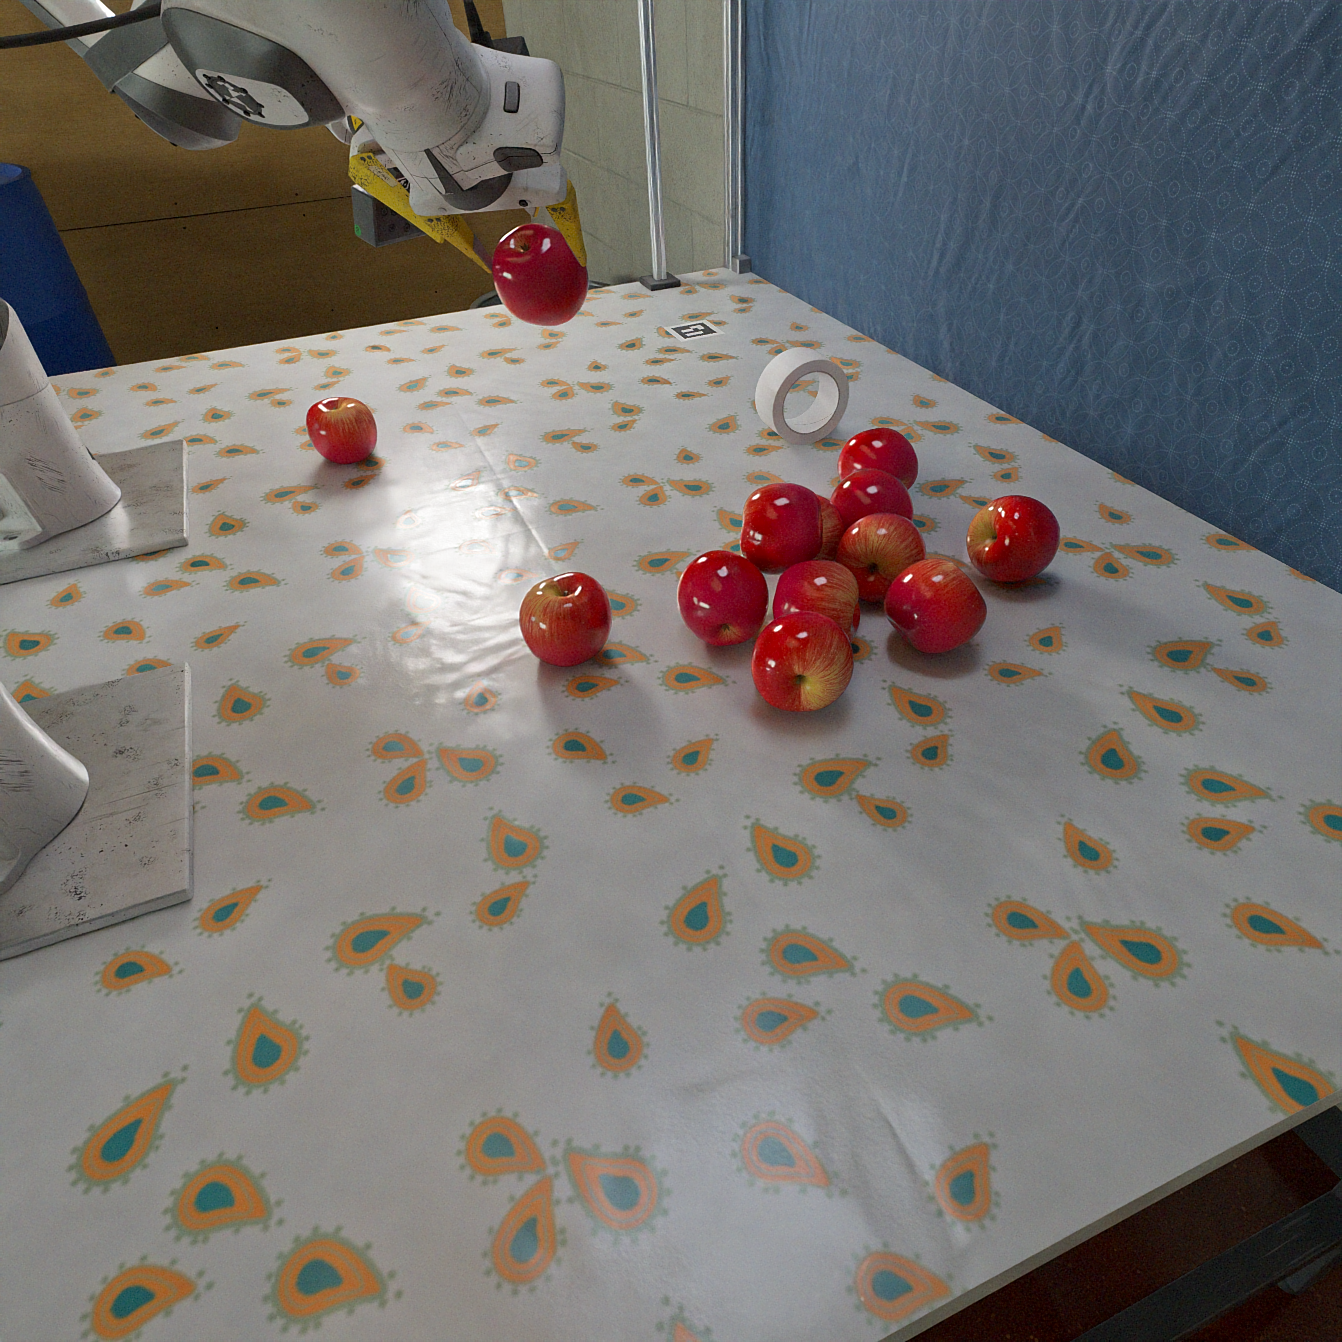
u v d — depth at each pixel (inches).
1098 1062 20.80
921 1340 43.70
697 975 22.91
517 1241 18.48
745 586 31.45
